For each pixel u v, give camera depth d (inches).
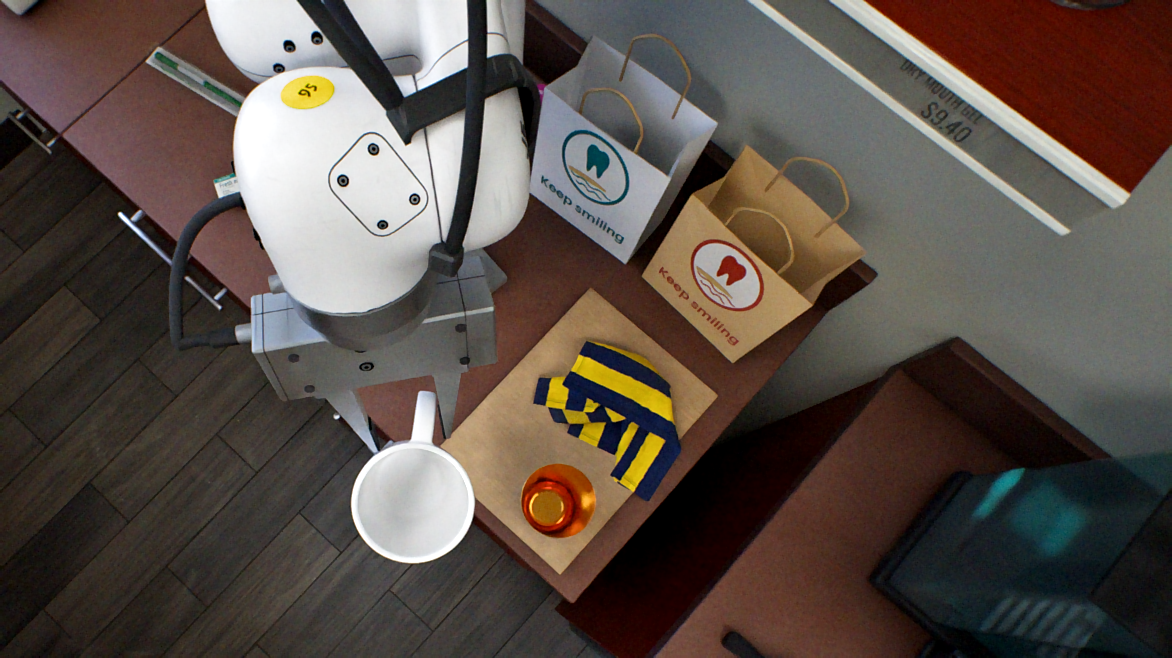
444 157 10.02
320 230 10.32
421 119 9.68
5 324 69.66
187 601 65.12
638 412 30.71
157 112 34.66
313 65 11.47
